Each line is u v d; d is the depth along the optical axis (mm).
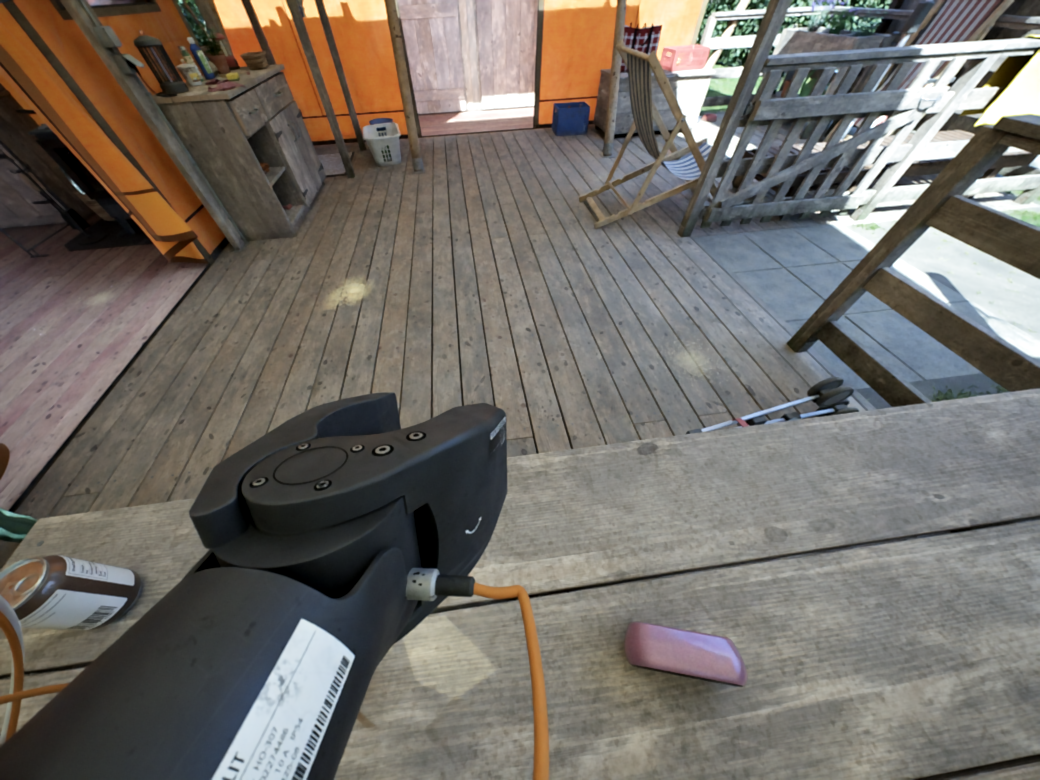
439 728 337
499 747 327
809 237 2388
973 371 1565
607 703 345
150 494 1308
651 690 350
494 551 441
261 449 129
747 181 2161
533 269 2239
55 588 340
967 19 2734
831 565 418
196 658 68
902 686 346
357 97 3910
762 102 1809
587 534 451
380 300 2073
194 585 84
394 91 3909
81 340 1921
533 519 466
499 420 173
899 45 2514
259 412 1548
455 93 4878
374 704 350
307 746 70
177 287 2240
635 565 425
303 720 71
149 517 485
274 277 2281
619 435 1408
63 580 346
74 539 469
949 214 1103
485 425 156
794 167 2103
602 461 518
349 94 3601
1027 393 574
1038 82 1926
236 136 2123
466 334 1846
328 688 79
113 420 1545
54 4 1622
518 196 3009
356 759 325
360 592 96
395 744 331
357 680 88
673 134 2087
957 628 374
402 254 2422
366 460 120
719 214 2285
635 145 3808
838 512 459
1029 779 304
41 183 2404
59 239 2758
